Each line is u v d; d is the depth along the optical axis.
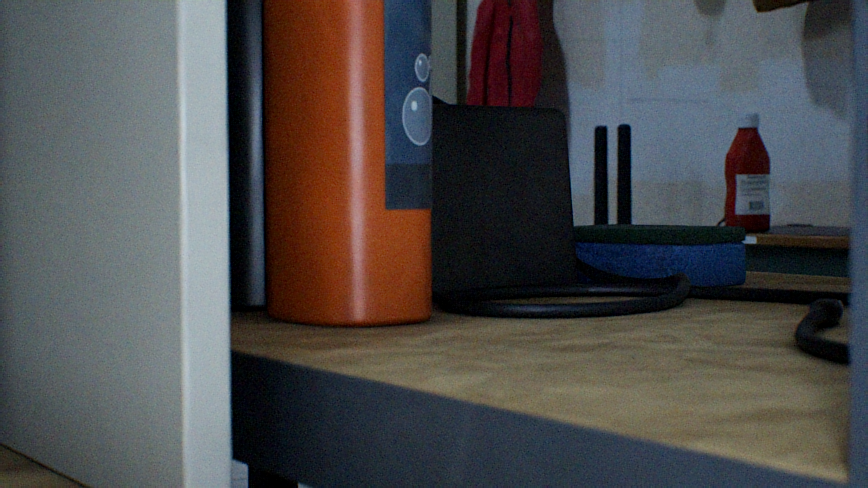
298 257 0.566
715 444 0.303
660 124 3.170
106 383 0.475
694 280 0.742
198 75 0.420
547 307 0.586
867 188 0.255
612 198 3.314
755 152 2.439
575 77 3.413
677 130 3.125
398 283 0.559
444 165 0.672
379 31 0.550
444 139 0.673
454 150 0.677
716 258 0.755
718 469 0.290
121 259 0.460
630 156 2.968
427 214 0.570
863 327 0.257
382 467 0.400
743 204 2.434
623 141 2.961
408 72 0.558
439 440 0.376
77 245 0.494
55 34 0.506
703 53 3.051
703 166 3.062
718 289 0.677
